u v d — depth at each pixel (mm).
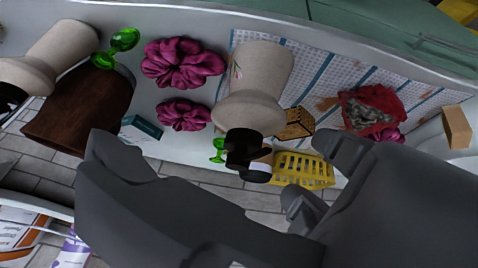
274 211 575
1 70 167
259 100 178
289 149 520
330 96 318
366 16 354
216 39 253
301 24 218
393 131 338
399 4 519
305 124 342
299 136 375
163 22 233
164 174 590
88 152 62
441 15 554
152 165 599
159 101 406
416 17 464
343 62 251
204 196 50
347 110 277
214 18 222
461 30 483
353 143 100
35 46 193
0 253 308
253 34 236
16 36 268
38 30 251
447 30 453
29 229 340
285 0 316
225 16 218
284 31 227
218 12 214
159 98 396
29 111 618
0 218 326
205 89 353
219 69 278
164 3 211
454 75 237
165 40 245
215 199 50
